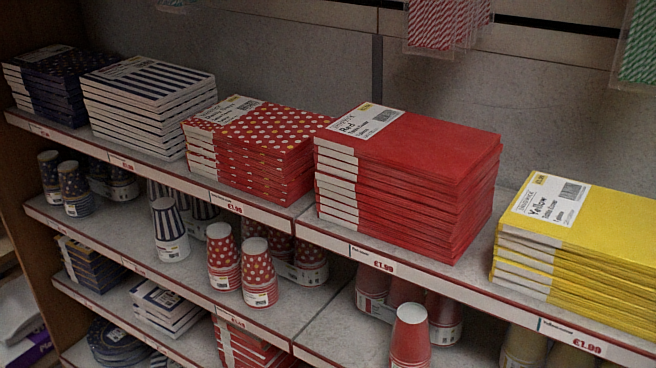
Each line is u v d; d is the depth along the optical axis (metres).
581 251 0.770
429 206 0.891
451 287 0.900
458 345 1.143
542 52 0.956
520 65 0.988
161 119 1.197
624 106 0.921
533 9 0.933
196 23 1.403
